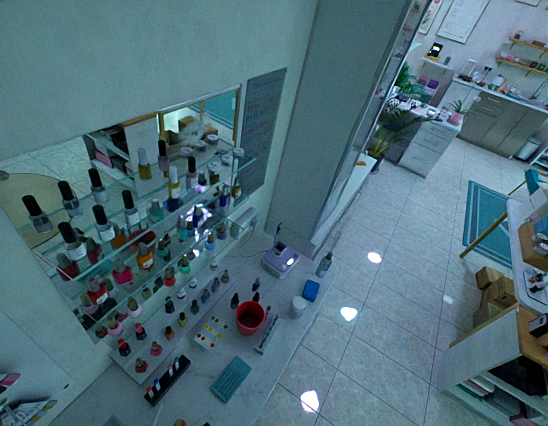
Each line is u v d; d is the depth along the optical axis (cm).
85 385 82.9
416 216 330.3
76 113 43.2
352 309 223.9
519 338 146.1
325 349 196.8
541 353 140.5
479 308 249.2
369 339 208.6
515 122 475.3
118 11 41.2
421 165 389.0
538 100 480.8
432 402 185.6
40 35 35.0
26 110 37.6
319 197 128.6
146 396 82.4
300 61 97.8
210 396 88.4
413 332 219.9
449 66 510.0
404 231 306.2
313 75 100.6
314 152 117.3
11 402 56.0
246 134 90.1
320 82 100.6
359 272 252.5
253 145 98.0
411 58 541.6
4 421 57.6
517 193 422.5
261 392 91.9
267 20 71.4
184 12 50.4
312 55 97.1
